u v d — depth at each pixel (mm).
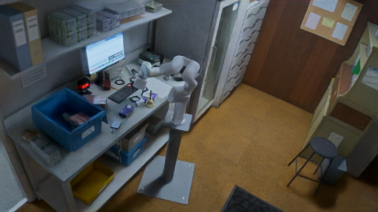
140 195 2554
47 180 2307
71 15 1653
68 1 1764
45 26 1692
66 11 1694
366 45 3228
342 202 2848
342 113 2797
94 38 1824
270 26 3823
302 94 4077
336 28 3355
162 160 2917
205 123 3539
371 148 2911
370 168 3357
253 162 3133
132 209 2427
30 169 2037
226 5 2456
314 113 3951
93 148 1763
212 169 2949
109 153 2602
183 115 2175
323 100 3652
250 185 2863
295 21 3609
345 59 3496
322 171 3016
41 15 1622
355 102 2663
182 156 3024
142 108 2166
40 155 1612
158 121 2969
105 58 2116
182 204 2553
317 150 2591
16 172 1979
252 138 3461
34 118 1712
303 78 3947
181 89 1921
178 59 1834
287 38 3782
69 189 1685
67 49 1654
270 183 2928
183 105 2091
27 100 1822
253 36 3719
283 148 3408
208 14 2432
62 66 1988
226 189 2772
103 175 2461
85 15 1692
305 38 3652
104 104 1998
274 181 2959
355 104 2669
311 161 3295
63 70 2014
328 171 2931
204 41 2593
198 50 2679
